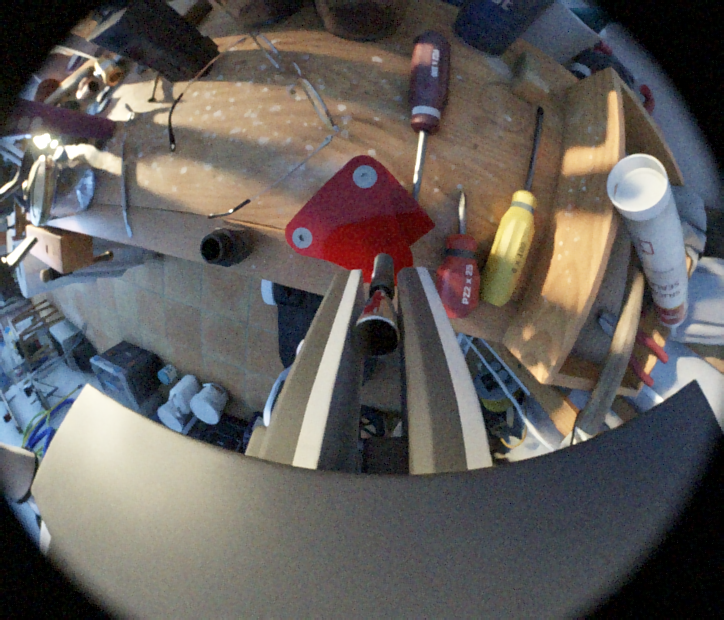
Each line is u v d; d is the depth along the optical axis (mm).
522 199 133
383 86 125
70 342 1210
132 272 1100
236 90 125
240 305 1137
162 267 1081
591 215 100
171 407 1215
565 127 110
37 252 183
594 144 82
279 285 866
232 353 1252
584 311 107
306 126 141
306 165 153
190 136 140
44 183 68
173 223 170
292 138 144
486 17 54
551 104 106
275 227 171
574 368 147
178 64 83
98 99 92
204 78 116
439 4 75
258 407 1399
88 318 1291
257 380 1310
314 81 124
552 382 129
